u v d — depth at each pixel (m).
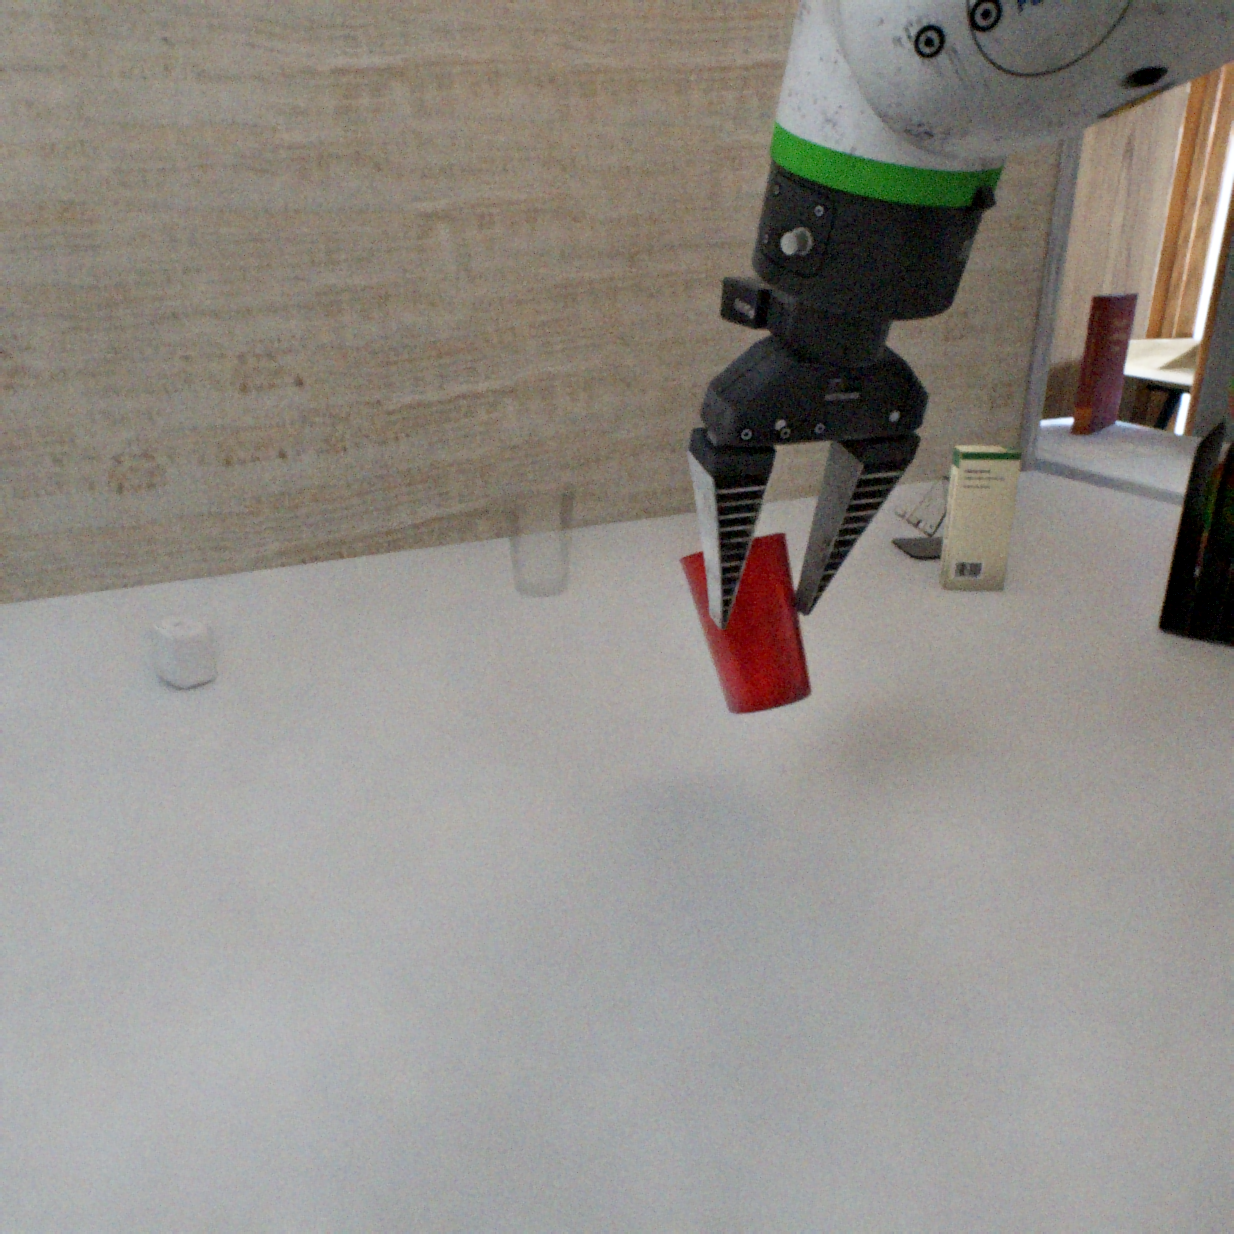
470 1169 0.403
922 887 0.580
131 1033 0.473
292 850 0.615
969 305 1.489
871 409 0.520
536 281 1.181
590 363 1.245
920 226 0.427
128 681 0.851
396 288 1.112
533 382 1.219
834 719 0.783
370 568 1.145
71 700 0.815
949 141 0.299
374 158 1.060
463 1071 0.451
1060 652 0.911
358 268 1.087
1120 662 0.889
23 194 0.934
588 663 0.887
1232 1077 0.448
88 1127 0.422
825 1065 0.454
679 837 0.628
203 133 0.983
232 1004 0.491
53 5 0.900
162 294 1.011
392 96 1.049
